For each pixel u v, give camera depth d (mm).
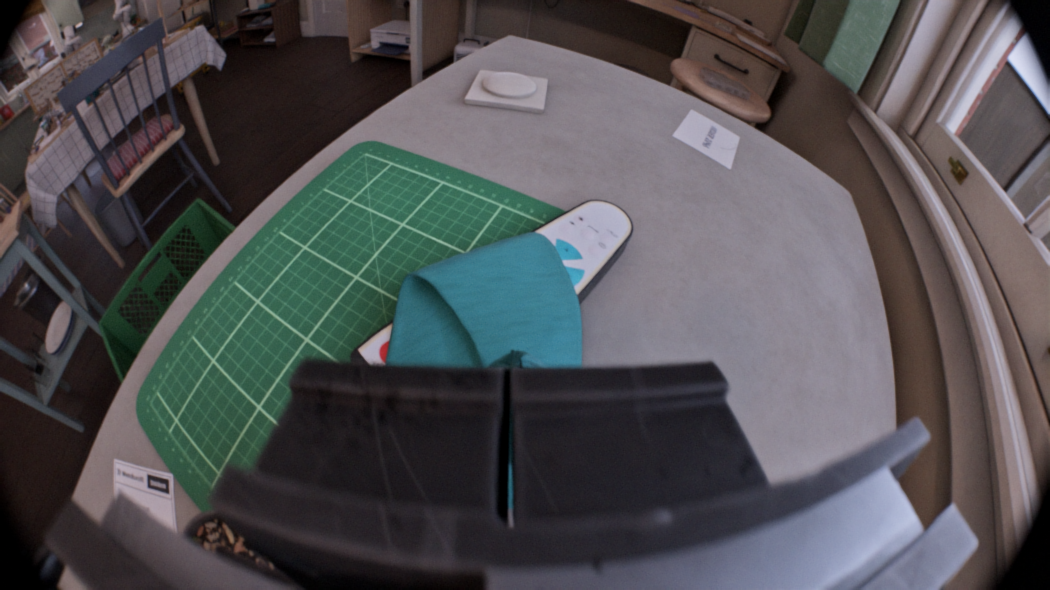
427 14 1673
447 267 186
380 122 320
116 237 950
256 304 197
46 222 416
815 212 340
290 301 202
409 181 270
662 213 288
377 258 227
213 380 164
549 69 426
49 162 367
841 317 253
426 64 1944
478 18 1926
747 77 1073
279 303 200
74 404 561
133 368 152
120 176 653
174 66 785
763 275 265
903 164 323
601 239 230
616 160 321
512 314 184
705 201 307
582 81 416
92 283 872
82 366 661
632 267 251
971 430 117
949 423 156
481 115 339
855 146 538
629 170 315
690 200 304
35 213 357
